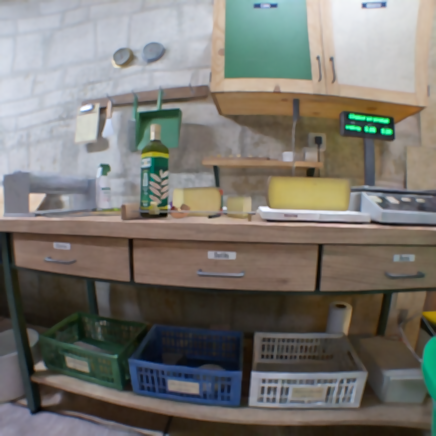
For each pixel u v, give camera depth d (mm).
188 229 654
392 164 1220
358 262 622
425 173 1186
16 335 814
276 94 983
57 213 937
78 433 793
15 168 1495
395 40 872
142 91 1310
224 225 642
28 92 1422
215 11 943
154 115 1286
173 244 673
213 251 663
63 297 1533
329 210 757
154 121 1284
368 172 991
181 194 850
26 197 788
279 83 952
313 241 621
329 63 916
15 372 903
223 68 971
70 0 1324
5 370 878
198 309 1420
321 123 1247
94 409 919
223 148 1315
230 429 877
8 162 1500
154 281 690
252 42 949
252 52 954
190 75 1296
